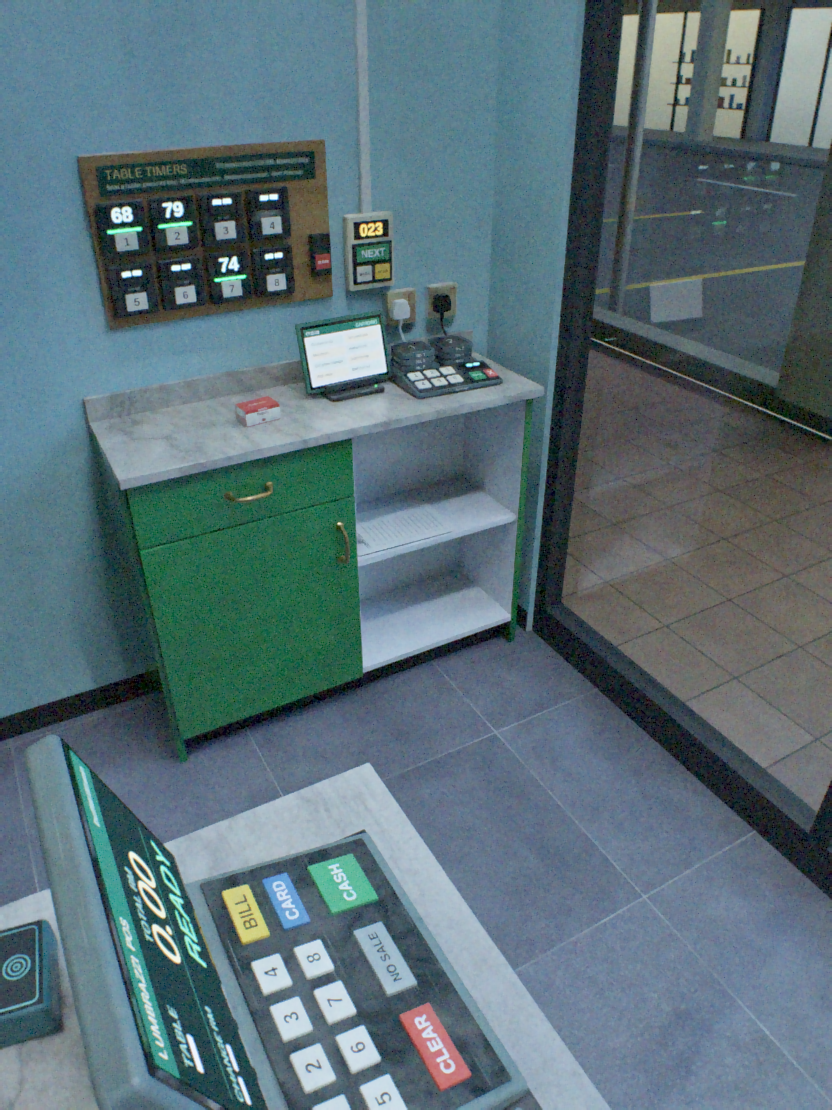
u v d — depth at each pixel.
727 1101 1.394
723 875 1.807
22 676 2.119
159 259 1.780
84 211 1.678
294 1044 0.628
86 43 1.534
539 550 2.436
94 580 2.094
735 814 1.956
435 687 2.368
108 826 0.577
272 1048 0.622
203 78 1.667
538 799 2.007
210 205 1.763
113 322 1.801
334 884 0.774
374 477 2.363
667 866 1.832
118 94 1.604
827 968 1.607
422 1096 0.608
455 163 2.039
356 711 2.282
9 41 1.470
